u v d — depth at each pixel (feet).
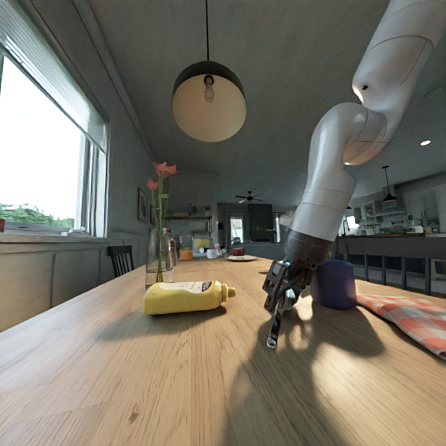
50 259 2.652
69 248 3.006
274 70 4.955
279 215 24.157
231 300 1.172
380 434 0.353
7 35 2.104
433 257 1.894
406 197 15.255
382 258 2.340
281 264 0.769
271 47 4.358
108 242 4.409
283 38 4.172
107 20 3.724
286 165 11.408
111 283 1.812
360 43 4.337
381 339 0.675
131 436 0.365
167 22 3.793
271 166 11.484
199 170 11.729
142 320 0.914
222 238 22.127
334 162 0.685
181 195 11.848
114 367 0.571
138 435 0.366
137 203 6.981
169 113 6.465
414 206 14.735
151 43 4.181
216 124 3.283
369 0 3.551
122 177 5.497
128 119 6.119
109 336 0.766
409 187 15.782
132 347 0.678
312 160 0.795
